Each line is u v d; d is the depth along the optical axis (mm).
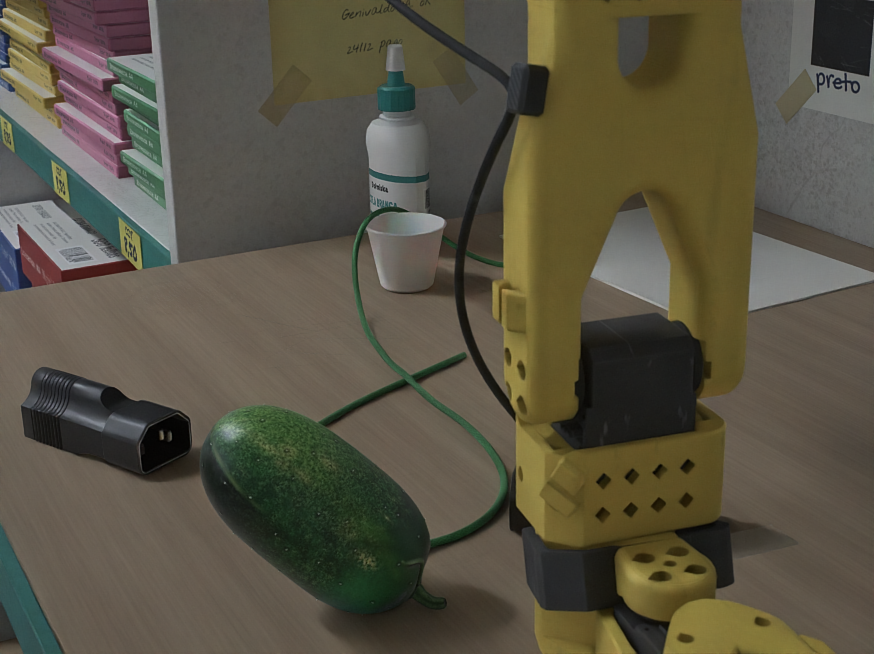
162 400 702
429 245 838
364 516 484
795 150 976
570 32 327
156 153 1093
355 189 997
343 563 482
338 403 694
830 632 492
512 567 540
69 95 1317
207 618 510
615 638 361
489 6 1003
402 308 825
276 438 481
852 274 862
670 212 356
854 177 929
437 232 839
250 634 499
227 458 480
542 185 338
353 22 957
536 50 341
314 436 488
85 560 551
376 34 968
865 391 694
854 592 517
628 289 844
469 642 492
